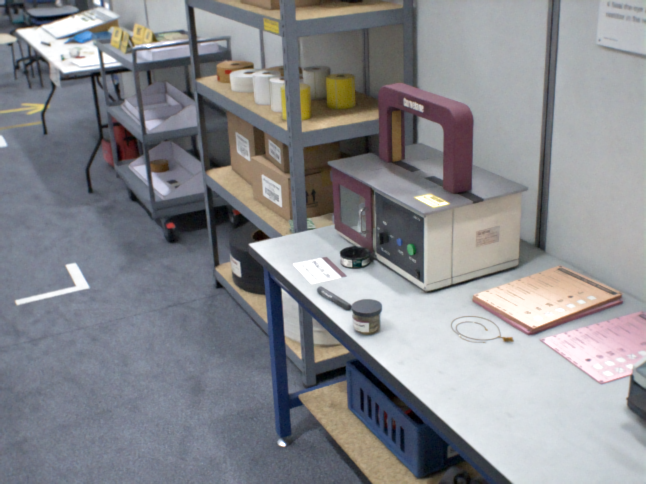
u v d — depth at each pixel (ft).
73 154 19.673
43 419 9.921
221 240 14.599
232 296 12.624
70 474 8.970
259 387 10.339
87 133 21.286
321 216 10.140
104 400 10.229
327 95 9.943
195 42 11.621
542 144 7.831
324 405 8.879
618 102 6.899
